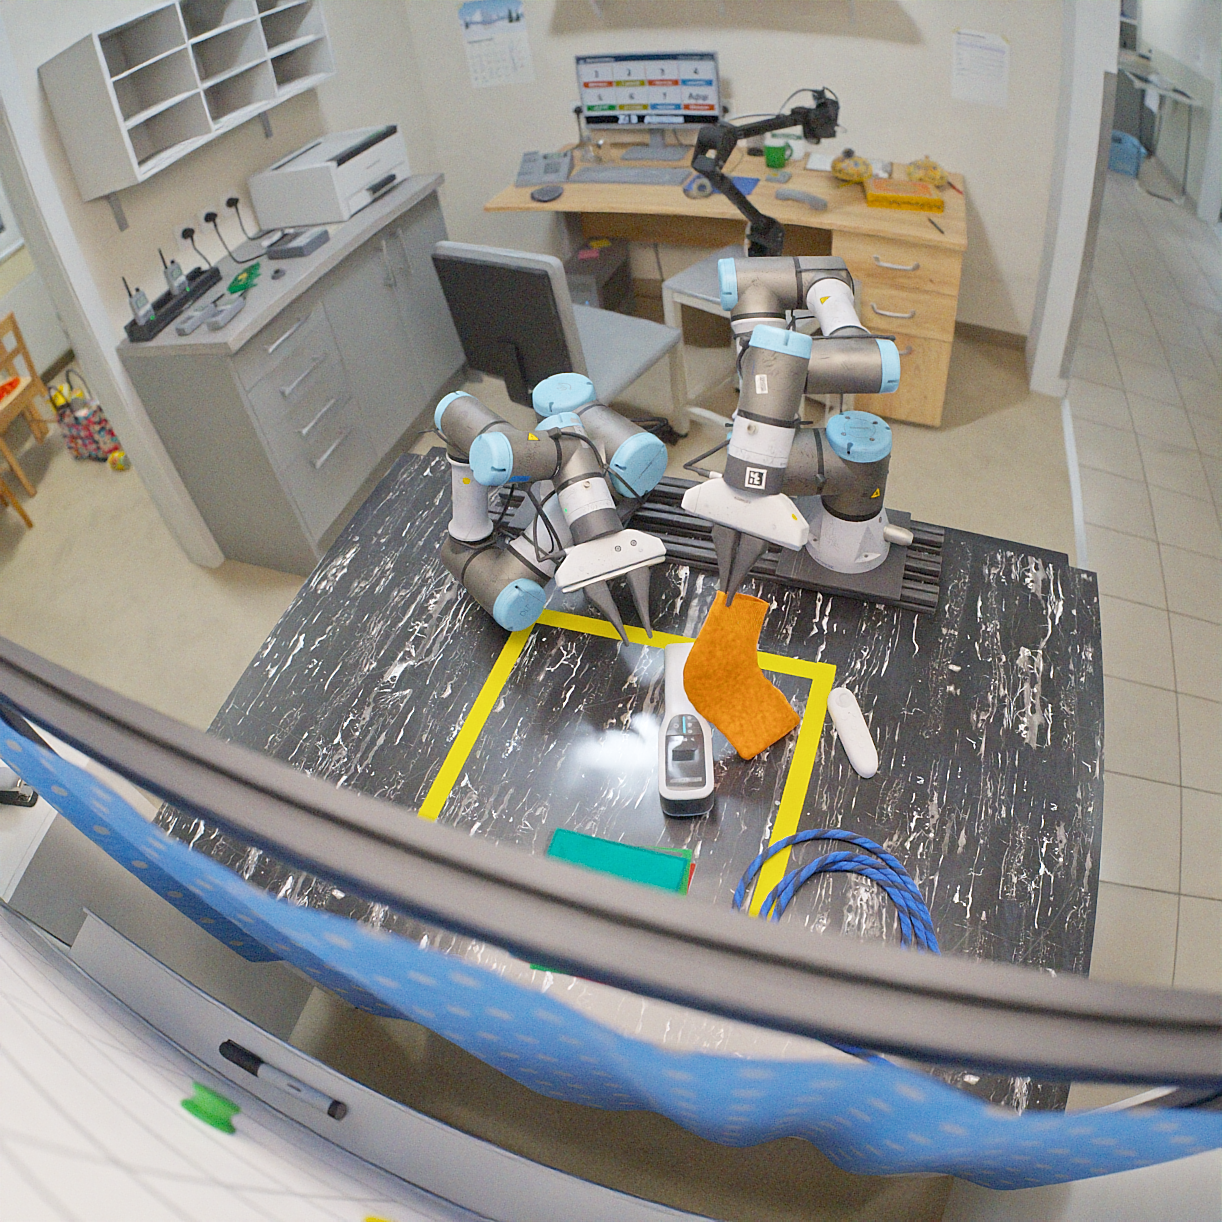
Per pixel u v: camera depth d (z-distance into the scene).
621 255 2.999
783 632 1.107
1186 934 1.397
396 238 2.313
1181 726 1.742
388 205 2.213
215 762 0.392
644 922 0.321
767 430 0.780
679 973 0.301
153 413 2.090
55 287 1.706
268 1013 1.461
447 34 2.616
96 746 0.407
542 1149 1.358
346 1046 1.527
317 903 0.921
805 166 2.472
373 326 2.340
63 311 1.777
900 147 2.444
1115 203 4.088
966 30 1.961
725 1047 0.766
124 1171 0.198
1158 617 1.974
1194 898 1.446
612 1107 0.710
